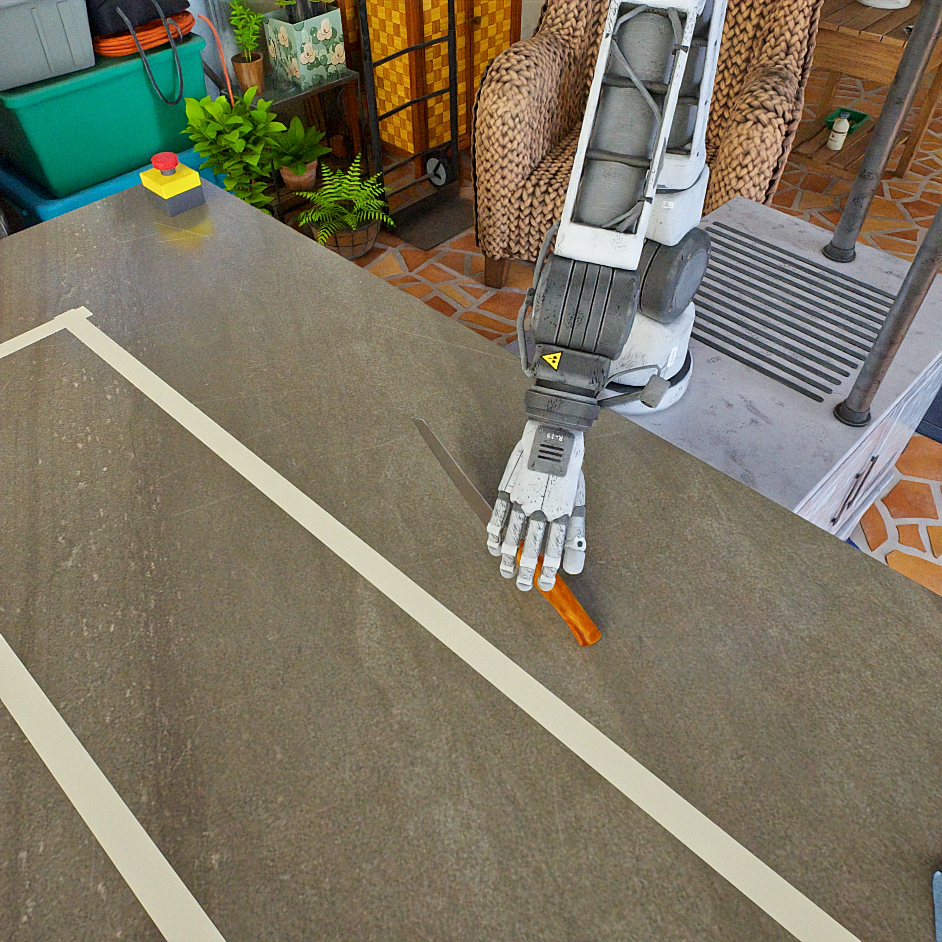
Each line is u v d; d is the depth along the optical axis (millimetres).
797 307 1323
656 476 862
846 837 601
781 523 814
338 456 888
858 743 652
